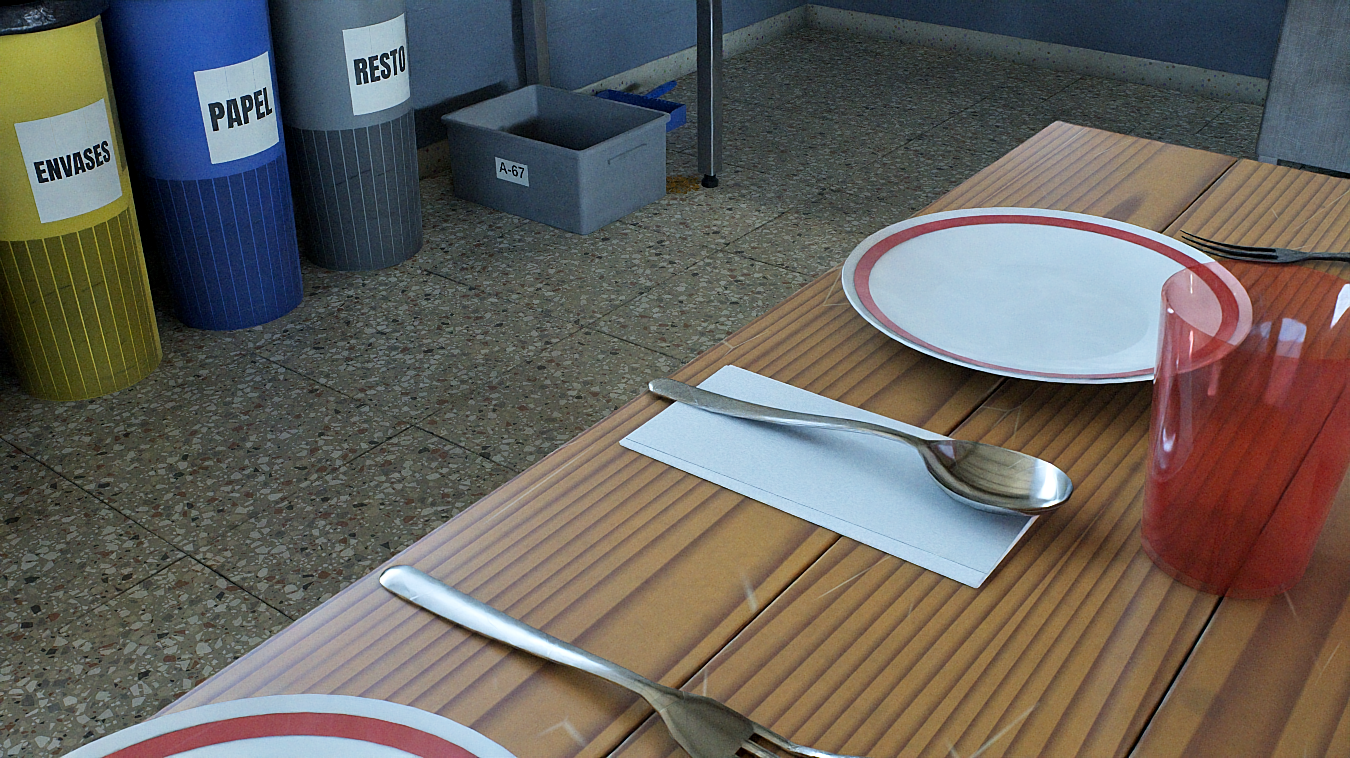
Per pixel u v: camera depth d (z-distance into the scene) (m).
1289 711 0.389
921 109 3.257
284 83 2.274
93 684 1.471
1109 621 0.427
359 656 0.418
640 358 2.134
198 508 1.776
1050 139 0.845
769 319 0.624
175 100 2.019
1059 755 0.376
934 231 0.675
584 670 0.400
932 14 3.717
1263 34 3.187
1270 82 2.585
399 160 2.391
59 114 1.827
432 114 2.850
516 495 0.497
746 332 0.612
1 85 1.765
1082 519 0.478
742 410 0.537
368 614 0.437
